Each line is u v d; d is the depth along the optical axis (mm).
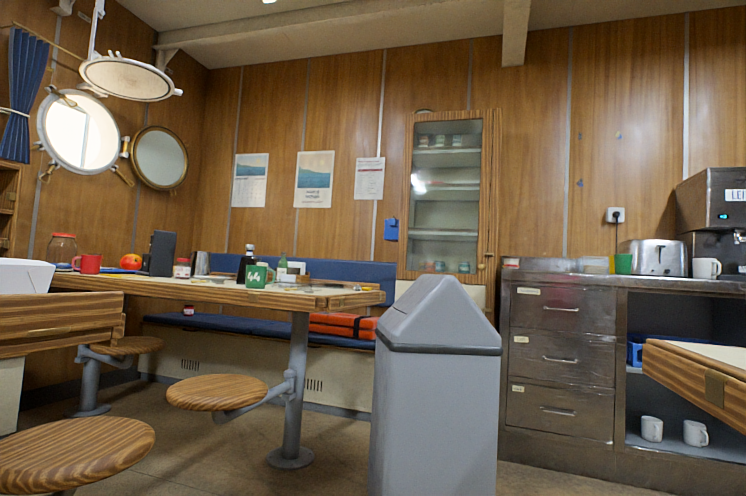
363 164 2750
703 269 1637
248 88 3109
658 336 2075
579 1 2207
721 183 1801
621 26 2328
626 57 2306
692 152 2165
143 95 2365
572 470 1740
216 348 2519
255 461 1674
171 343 2630
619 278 1683
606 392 1683
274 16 2473
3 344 461
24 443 788
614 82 2314
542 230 2364
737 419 419
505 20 2066
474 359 1245
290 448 1684
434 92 2643
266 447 1810
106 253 2458
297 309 1339
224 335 2510
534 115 2434
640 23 2299
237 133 3102
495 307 2408
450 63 2626
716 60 2168
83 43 2273
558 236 2334
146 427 902
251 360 2435
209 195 3134
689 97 2192
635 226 2218
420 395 1215
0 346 458
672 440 1736
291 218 2891
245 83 3122
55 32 2129
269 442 1863
